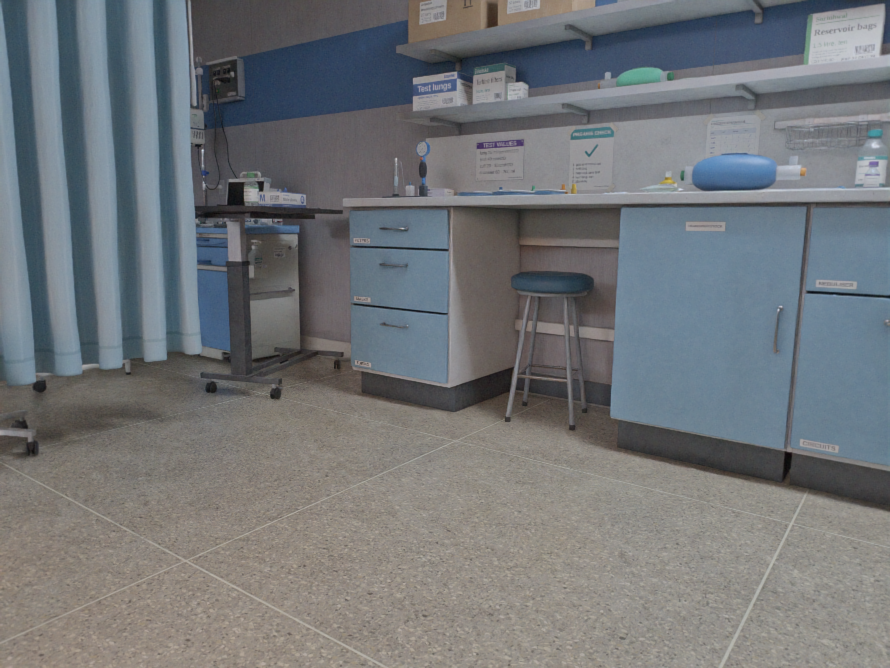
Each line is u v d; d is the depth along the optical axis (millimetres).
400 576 1516
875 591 1471
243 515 1822
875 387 1845
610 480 2094
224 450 2337
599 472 2161
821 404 1930
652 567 1565
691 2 2354
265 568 1545
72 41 2150
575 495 1976
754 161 2017
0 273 1967
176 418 2709
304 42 3801
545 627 1329
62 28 2146
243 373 3011
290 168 4000
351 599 1422
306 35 3785
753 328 2014
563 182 2950
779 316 1938
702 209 2060
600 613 1379
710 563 1586
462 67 3195
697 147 2596
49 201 2056
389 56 3449
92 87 2115
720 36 2503
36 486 2008
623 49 2726
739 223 2001
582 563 1581
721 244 2039
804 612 1389
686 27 2571
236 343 2997
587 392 2980
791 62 2376
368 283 2938
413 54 3118
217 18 4233
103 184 2169
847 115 2291
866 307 1834
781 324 1967
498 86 2926
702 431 2144
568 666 1213
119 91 2300
